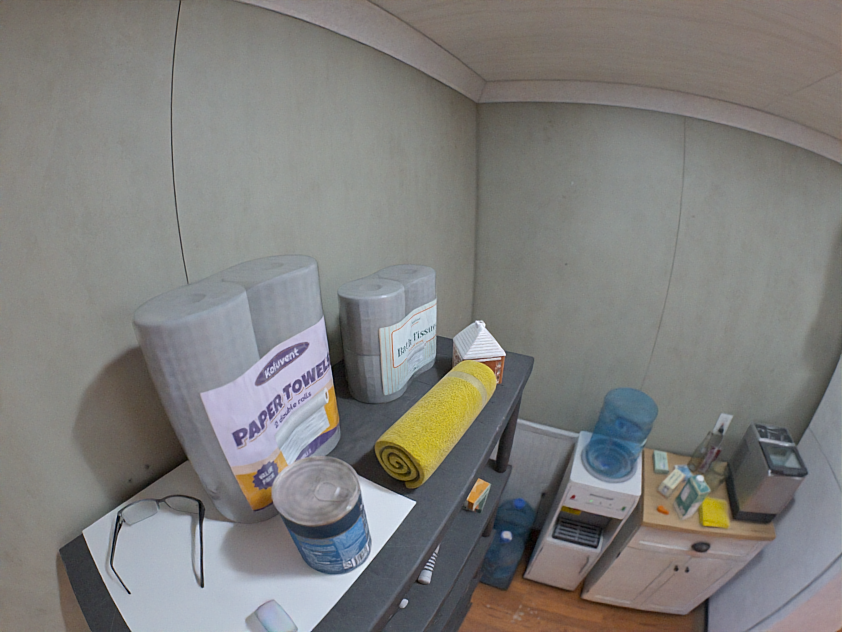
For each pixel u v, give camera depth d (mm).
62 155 216
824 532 434
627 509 1042
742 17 257
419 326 642
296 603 253
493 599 1408
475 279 1511
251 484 322
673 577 948
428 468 395
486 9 539
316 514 262
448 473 446
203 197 420
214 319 263
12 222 178
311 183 607
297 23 451
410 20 609
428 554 336
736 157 782
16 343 202
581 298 1299
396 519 371
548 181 1205
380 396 592
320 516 260
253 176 490
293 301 374
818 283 702
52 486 232
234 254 494
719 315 1005
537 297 1395
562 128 1099
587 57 725
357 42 595
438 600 526
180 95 333
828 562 332
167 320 241
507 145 1230
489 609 1351
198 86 351
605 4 420
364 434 523
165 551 272
